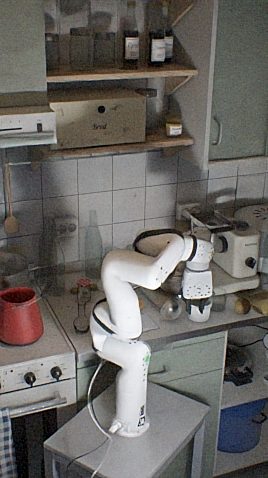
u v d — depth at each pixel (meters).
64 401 2.102
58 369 2.101
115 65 2.358
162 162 2.643
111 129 2.260
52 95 2.267
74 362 2.139
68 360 2.126
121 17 2.356
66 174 2.501
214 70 2.254
